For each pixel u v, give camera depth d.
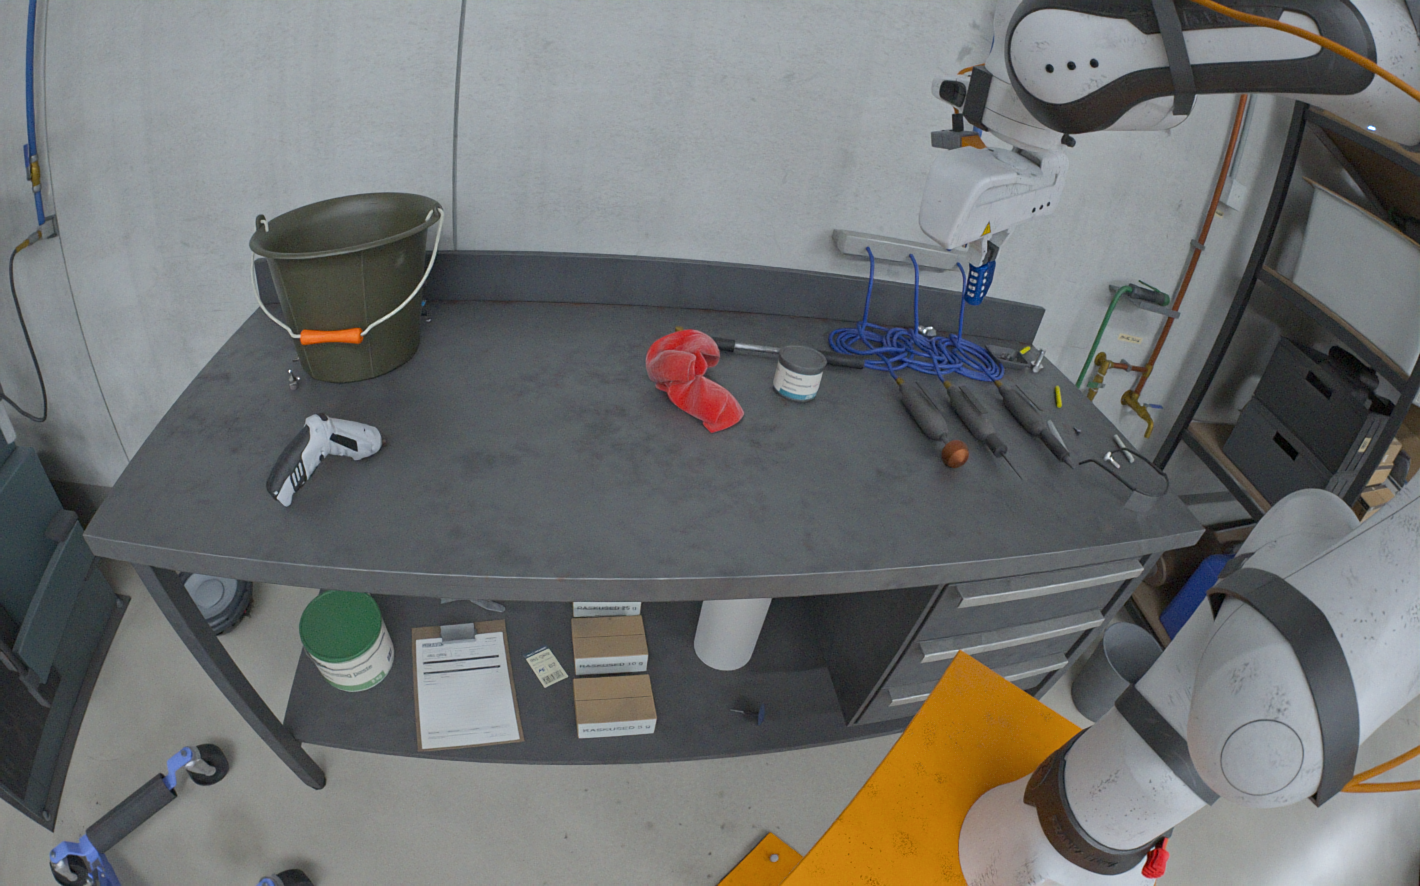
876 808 0.439
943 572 0.723
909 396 0.986
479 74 0.888
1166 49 0.206
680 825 1.176
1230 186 1.150
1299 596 0.161
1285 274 1.418
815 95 1.007
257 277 0.972
